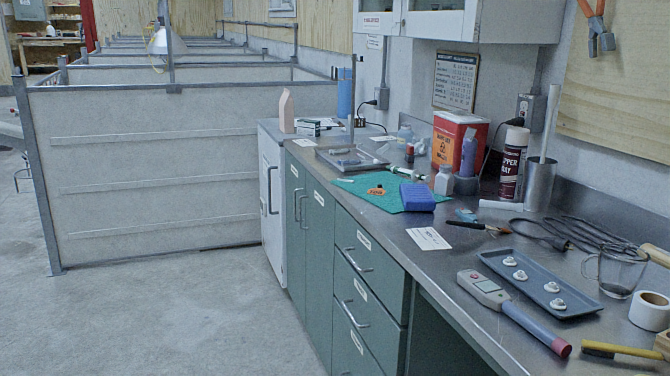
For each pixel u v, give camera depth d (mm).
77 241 2756
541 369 764
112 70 3613
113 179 2710
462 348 1271
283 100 2366
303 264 2084
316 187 1781
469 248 1169
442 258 1116
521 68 1549
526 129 1438
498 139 1691
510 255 1131
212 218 2980
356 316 1499
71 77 3537
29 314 2387
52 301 2499
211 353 2138
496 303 907
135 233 2853
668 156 1099
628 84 1177
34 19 11556
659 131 1114
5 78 8544
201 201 2925
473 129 1492
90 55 4587
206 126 2787
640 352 777
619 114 1208
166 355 2119
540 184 1369
